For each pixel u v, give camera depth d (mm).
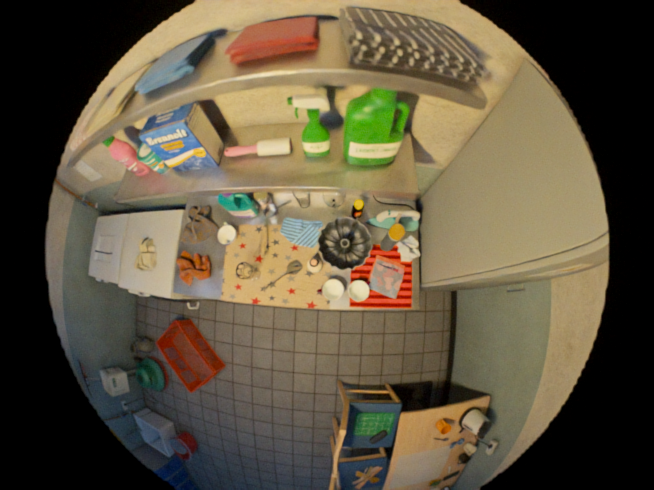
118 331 1566
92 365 991
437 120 594
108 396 1046
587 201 182
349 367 1811
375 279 1088
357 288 1084
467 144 658
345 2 244
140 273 1154
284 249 1137
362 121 446
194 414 1685
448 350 1810
